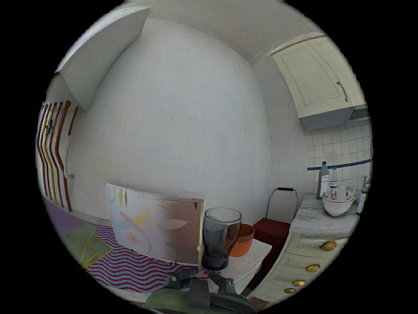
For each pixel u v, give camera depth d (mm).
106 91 281
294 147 724
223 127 617
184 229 172
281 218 690
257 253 178
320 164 478
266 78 971
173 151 445
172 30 478
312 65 266
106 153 290
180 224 174
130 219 168
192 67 546
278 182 822
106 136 293
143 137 381
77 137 203
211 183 531
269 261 370
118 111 323
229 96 691
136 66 356
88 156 238
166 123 439
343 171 255
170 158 435
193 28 621
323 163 383
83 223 118
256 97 945
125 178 325
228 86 705
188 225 174
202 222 176
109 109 298
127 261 100
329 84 202
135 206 175
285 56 449
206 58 629
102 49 112
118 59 287
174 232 170
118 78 309
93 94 231
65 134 151
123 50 275
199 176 499
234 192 615
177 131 464
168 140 438
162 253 157
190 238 169
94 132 259
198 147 513
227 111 655
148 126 395
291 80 471
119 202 173
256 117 864
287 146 788
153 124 407
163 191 401
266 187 856
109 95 292
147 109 395
